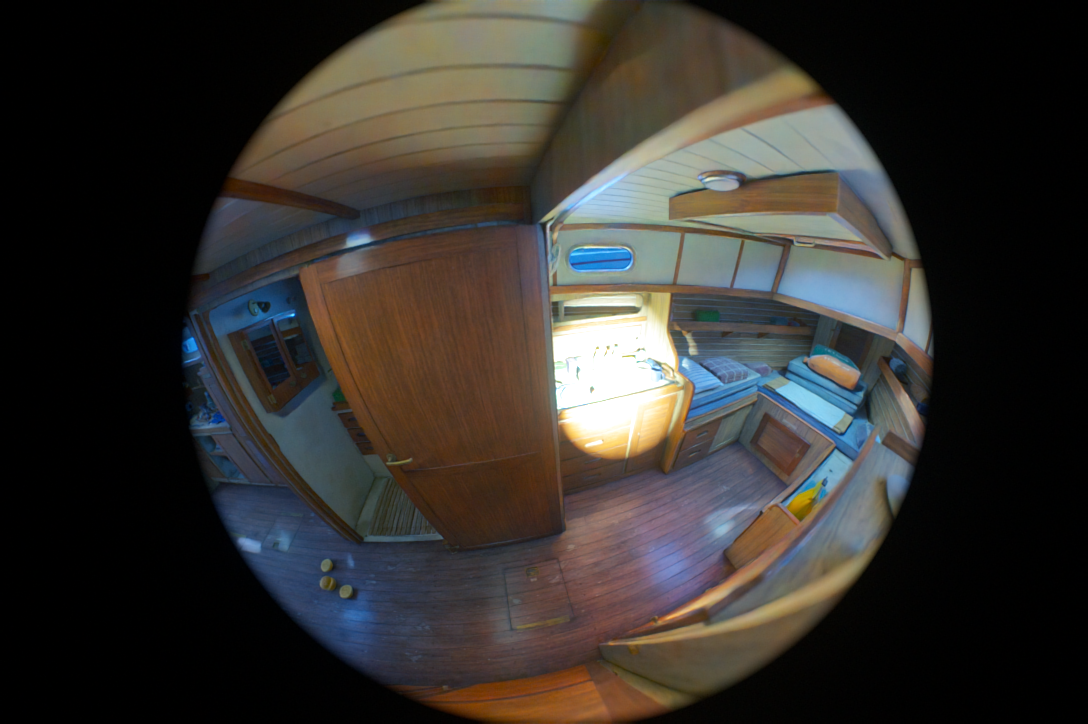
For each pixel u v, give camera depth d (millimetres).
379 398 677
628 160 174
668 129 111
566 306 1928
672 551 1136
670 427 1626
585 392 1455
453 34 94
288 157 165
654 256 1323
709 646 103
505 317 687
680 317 1888
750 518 1192
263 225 319
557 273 1408
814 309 1015
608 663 481
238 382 609
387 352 629
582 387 1491
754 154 296
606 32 105
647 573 1038
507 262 623
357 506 1331
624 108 143
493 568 1121
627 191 716
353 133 191
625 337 1801
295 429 961
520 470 973
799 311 1652
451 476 895
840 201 244
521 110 245
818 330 1642
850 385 1064
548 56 141
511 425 855
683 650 136
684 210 690
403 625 709
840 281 823
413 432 763
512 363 754
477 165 439
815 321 1648
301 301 1132
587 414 1297
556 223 1133
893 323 556
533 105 234
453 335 667
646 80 107
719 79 63
